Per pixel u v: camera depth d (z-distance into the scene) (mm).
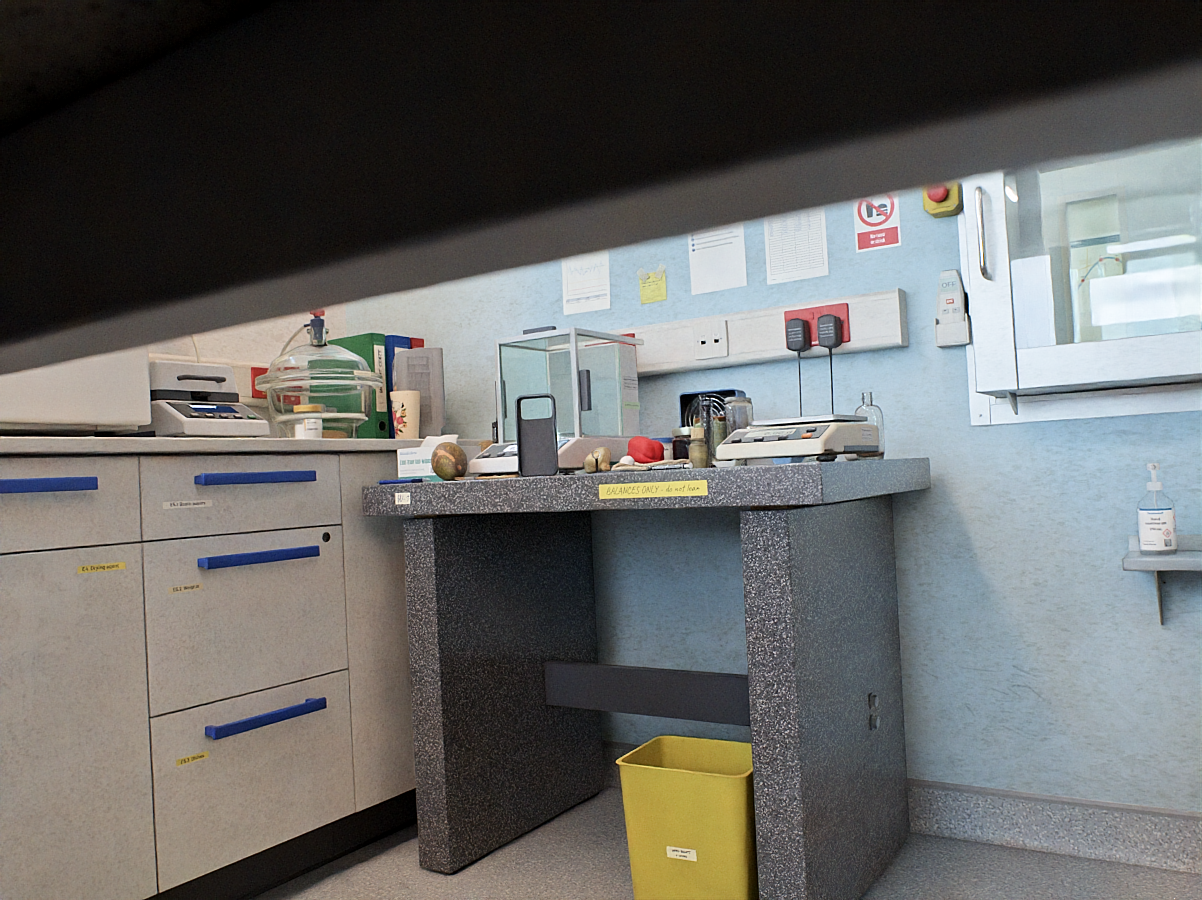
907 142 99
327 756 1952
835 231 2149
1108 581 1852
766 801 1555
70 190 182
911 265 2058
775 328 2170
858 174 110
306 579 1935
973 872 1821
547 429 1829
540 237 132
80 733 1534
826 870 1593
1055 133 99
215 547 1765
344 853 2065
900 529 2072
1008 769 1951
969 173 111
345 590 2021
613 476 1666
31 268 190
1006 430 1954
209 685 1736
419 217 132
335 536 2005
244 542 1818
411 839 2148
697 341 2265
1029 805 1927
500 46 125
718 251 2305
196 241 160
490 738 2061
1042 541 1917
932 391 2035
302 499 1939
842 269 2141
